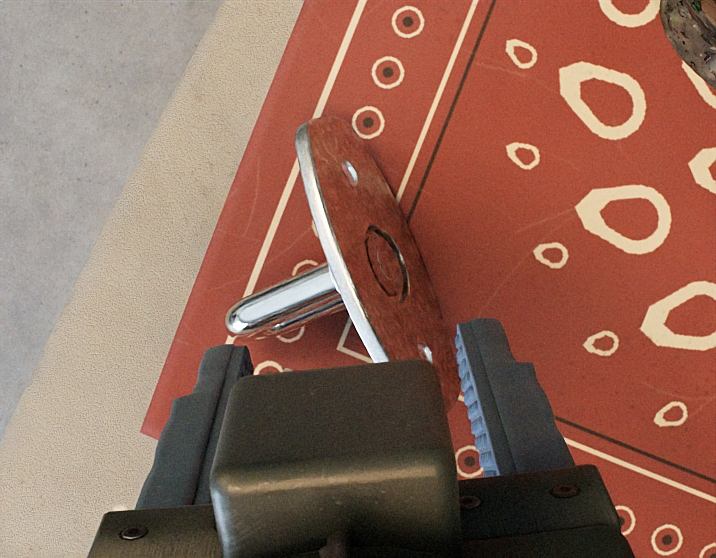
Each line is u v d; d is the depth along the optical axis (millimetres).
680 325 370
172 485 212
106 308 396
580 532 160
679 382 370
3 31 1177
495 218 377
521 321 377
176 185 392
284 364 388
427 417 153
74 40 1165
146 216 393
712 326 368
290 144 386
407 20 379
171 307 393
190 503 205
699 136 367
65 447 400
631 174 371
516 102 375
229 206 389
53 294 1175
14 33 1175
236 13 387
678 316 370
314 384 168
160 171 392
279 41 385
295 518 145
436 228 380
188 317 392
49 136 1172
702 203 368
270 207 387
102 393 397
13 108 1177
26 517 403
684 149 368
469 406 270
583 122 372
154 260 393
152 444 395
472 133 377
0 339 1185
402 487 143
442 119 379
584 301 374
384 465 143
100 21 1161
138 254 394
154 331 394
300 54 384
